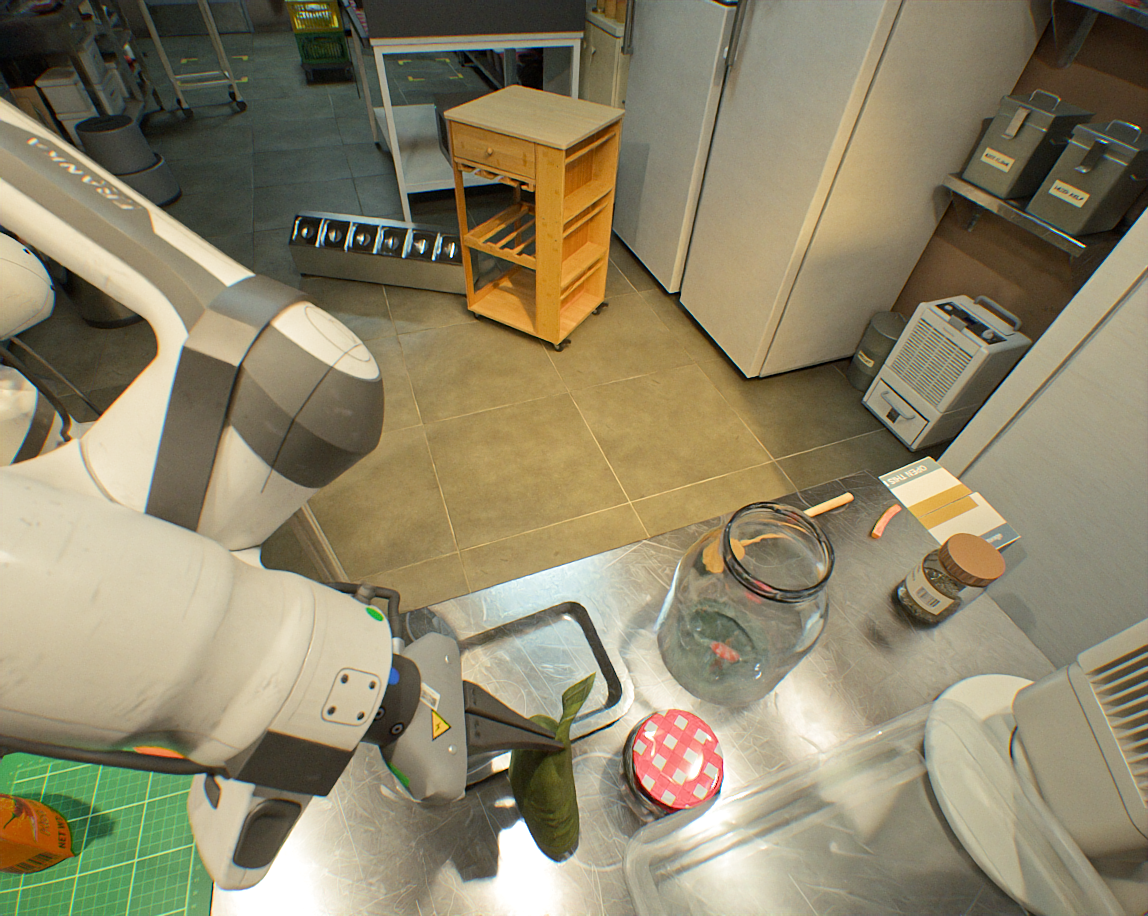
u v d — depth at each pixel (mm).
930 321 1881
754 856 527
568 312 2482
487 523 1812
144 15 3812
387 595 359
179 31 5664
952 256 2020
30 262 543
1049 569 1058
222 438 232
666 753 508
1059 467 997
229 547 269
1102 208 1437
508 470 1965
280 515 275
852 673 651
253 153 3726
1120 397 885
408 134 3455
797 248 1835
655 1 2187
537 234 2022
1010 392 1047
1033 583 1094
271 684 224
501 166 1911
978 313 1868
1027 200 1641
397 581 1659
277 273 2747
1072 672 482
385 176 3562
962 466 1180
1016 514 1093
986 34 1498
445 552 1733
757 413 2220
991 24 1480
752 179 1941
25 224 212
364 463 1956
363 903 491
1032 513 1063
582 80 3058
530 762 446
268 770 226
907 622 697
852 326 2266
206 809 251
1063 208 1494
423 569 1690
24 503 181
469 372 2306
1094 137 1387
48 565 176
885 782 574
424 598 1626
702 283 2403
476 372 2308
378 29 2428
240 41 5622
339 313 2543
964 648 677
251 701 220
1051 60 1591
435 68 5248
